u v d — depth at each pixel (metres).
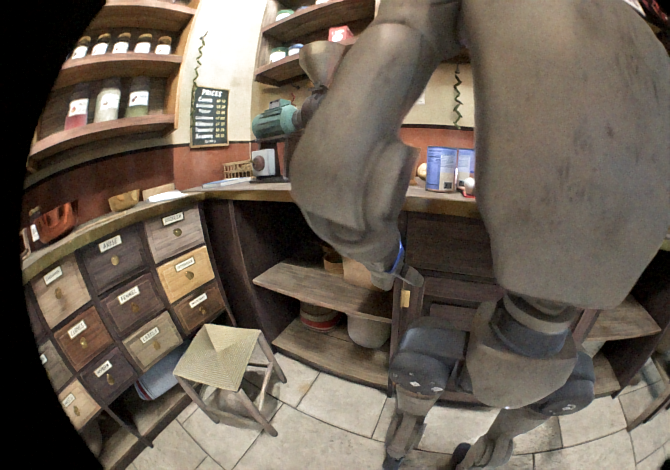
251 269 0.797
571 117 0.084
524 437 0.490
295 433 0.567
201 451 0.337
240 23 0.763
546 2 0.053
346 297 0.740
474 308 0.520
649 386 0.328
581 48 0.059
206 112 0.846
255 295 0.825
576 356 0.144
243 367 0.509
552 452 0.368
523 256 0.130
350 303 0.708
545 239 0.119
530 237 0.123
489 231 0.147
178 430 0.366
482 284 0.489
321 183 0.107
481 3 0.080
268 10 0.688
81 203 0.258
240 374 0.483
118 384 0.207
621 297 0.098
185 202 0.559
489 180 0.129
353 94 0.099
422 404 0.310
